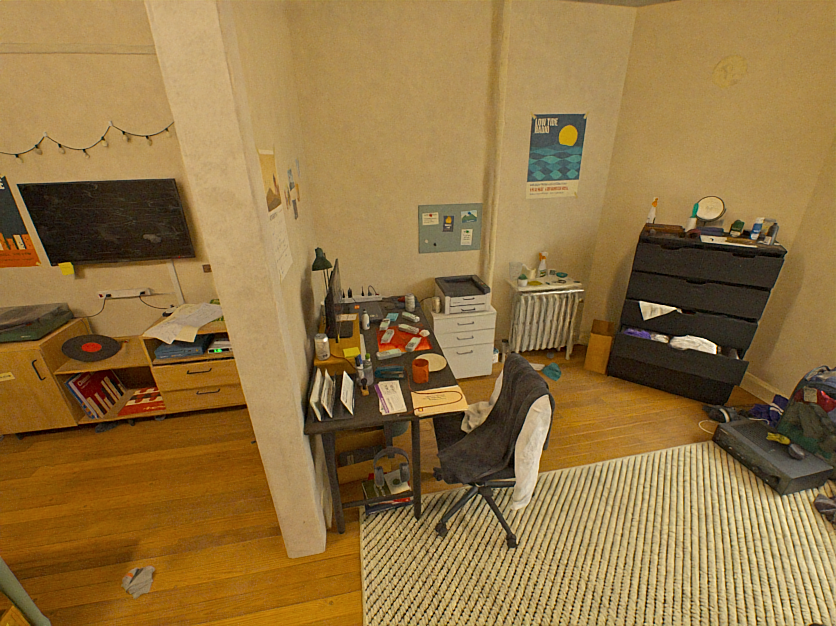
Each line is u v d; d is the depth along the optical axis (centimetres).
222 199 102.6
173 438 240.5
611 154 287.5
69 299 251.3
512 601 151.5
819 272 231.7
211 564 165.6
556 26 243.5
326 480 196.5
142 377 278.9
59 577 159.6
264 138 127.1
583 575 159.5
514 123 263.6
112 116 215.7
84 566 164.2
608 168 291.7
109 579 159.1
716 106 243.4
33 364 212.7
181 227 239.7
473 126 258.9
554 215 298.9
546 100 261.5
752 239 237.9
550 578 159.1
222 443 236.2
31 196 216.1
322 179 253.3
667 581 156.7
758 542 170.8
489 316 276.7
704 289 240.9
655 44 249.9
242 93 99.2
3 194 219.6
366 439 228.2
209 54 89.0
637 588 154.9
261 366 125.7
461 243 291.2
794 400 212.5
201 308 255.3
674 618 143.9
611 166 290.5
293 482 149.4
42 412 228.9
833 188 220.6
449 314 271.9
